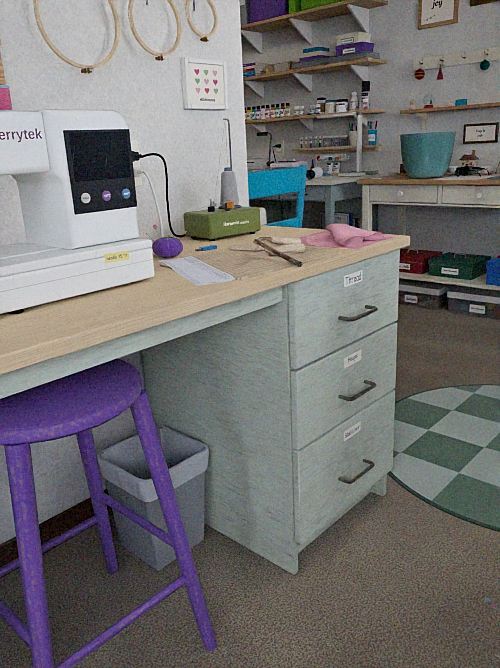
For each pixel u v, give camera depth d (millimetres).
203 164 1668
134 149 1481
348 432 1402
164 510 1071
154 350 1528
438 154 3108
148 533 1368
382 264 1382
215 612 1274
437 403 2206
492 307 3338
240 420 1360
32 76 1264
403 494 1662
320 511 1371
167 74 1522
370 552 1435
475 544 1444
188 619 1259
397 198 3264
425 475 1741
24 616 1290
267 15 3845
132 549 1464
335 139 4014
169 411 1554
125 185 1015
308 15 3709
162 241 1264
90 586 1369
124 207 1022
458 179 2998
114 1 1375
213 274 1074
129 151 1009
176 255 1287
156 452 1032
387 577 1350
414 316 3309
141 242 1031
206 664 1147
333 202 3501
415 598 1285
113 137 981
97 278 976
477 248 3534
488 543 1446
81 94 1355
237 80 1708
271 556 1413
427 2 3350
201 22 1574
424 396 2271
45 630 898
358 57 3742
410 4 3432
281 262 1153
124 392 956
